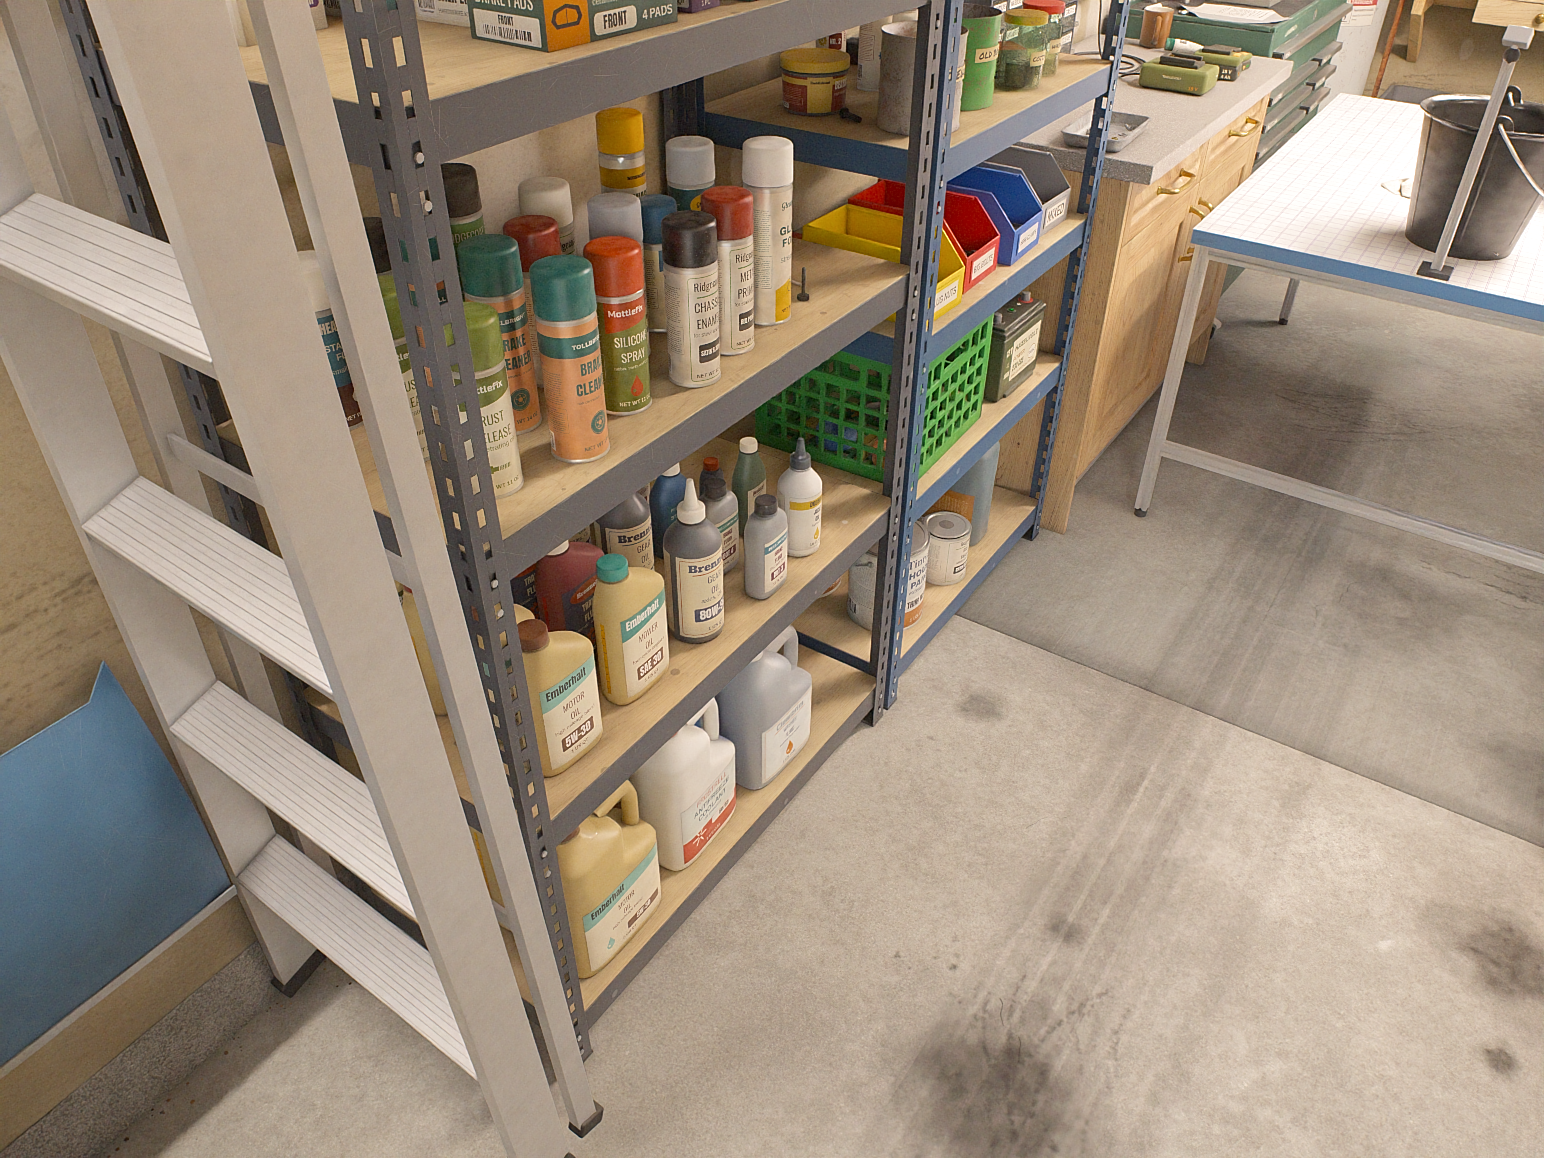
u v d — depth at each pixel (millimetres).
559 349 1150
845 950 1820
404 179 862
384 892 1145
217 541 1081
